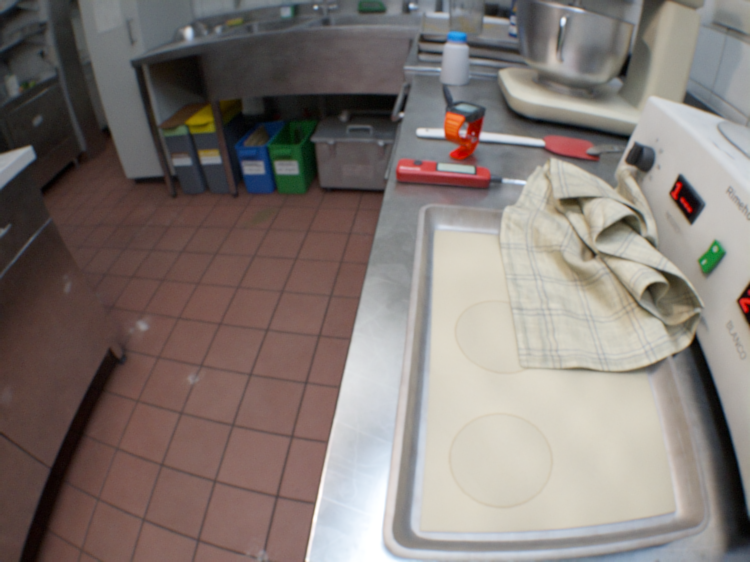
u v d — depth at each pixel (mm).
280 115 2399
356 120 1988
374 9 1763
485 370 259
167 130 1815
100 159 2696
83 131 2506
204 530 892
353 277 1625
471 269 330
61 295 914
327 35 1409
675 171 309
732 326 217
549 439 221
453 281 320
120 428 1095
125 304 1508
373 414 241
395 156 483
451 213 369
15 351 725
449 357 267
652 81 526
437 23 1088
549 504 191
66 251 924
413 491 203
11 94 1827
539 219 345
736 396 198
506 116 602
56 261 884
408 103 632
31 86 1871
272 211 1973
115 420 1114
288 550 877
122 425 1104
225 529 903
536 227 343
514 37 940
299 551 878
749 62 448
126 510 893
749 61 447
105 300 1523
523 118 601
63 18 1838
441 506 195
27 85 1934
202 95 2260
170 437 1096
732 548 146
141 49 1566
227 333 1412
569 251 316
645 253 278
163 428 1116
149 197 2147
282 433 1138
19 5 1442
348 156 1889
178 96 1999
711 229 254
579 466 206
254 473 1037
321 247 1761
